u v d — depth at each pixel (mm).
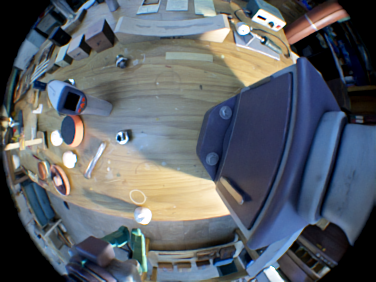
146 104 253
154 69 250
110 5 168
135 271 54
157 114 259
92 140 236
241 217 108
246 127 157
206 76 269
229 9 262
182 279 1260
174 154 270
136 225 1056
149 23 212
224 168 190
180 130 268
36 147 166
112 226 1008
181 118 267
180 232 1139
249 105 161
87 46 187
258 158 117
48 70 148
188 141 273
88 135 233
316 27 159
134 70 242
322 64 1005
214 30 219
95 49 196
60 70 190
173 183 274
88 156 236
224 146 227
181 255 953
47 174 176
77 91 115
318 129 65
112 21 210
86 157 235
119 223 1022
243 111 175
